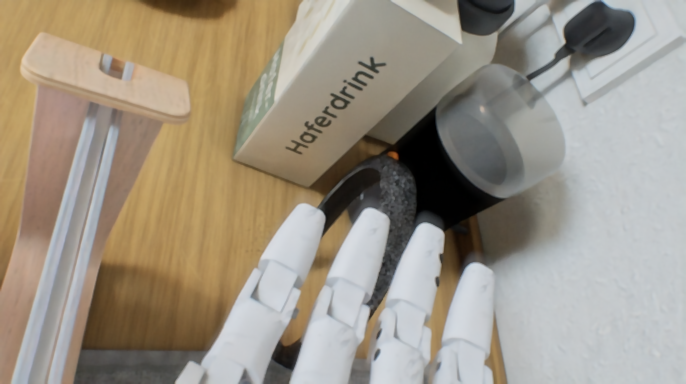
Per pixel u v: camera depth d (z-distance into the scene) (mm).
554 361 379
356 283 140
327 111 332
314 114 335
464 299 152
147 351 287
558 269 397
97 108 138
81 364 266
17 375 101
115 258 305
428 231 163
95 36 370
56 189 231
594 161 394
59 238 118
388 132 473
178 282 319
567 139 422
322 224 147
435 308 430
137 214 325
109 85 134
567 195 408
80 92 128
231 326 114
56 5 364
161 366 287
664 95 359
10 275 263
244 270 348
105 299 291
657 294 328
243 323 115
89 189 139
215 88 410
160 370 286
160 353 290
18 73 325
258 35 468
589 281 372
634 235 351
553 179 424
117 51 374
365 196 400
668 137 349
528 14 468
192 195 353
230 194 371
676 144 343
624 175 370
